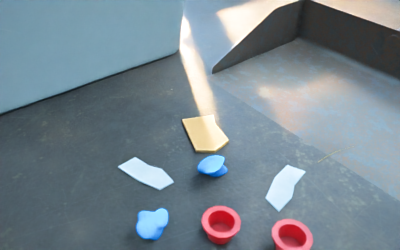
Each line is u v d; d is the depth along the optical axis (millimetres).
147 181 361
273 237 297
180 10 529
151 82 506
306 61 561
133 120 439
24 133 416
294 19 589
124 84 501
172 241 311
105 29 465
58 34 429
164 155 393
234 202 345
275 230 303
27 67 426
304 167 383
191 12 706
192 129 422
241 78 518
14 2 380
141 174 368
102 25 460
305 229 304
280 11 556
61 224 321
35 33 411
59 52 442
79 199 343
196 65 546
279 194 352
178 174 371
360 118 450
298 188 360
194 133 416
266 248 307
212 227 321
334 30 562
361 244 312
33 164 378
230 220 317
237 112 456
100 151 395
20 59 416
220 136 413
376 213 339
